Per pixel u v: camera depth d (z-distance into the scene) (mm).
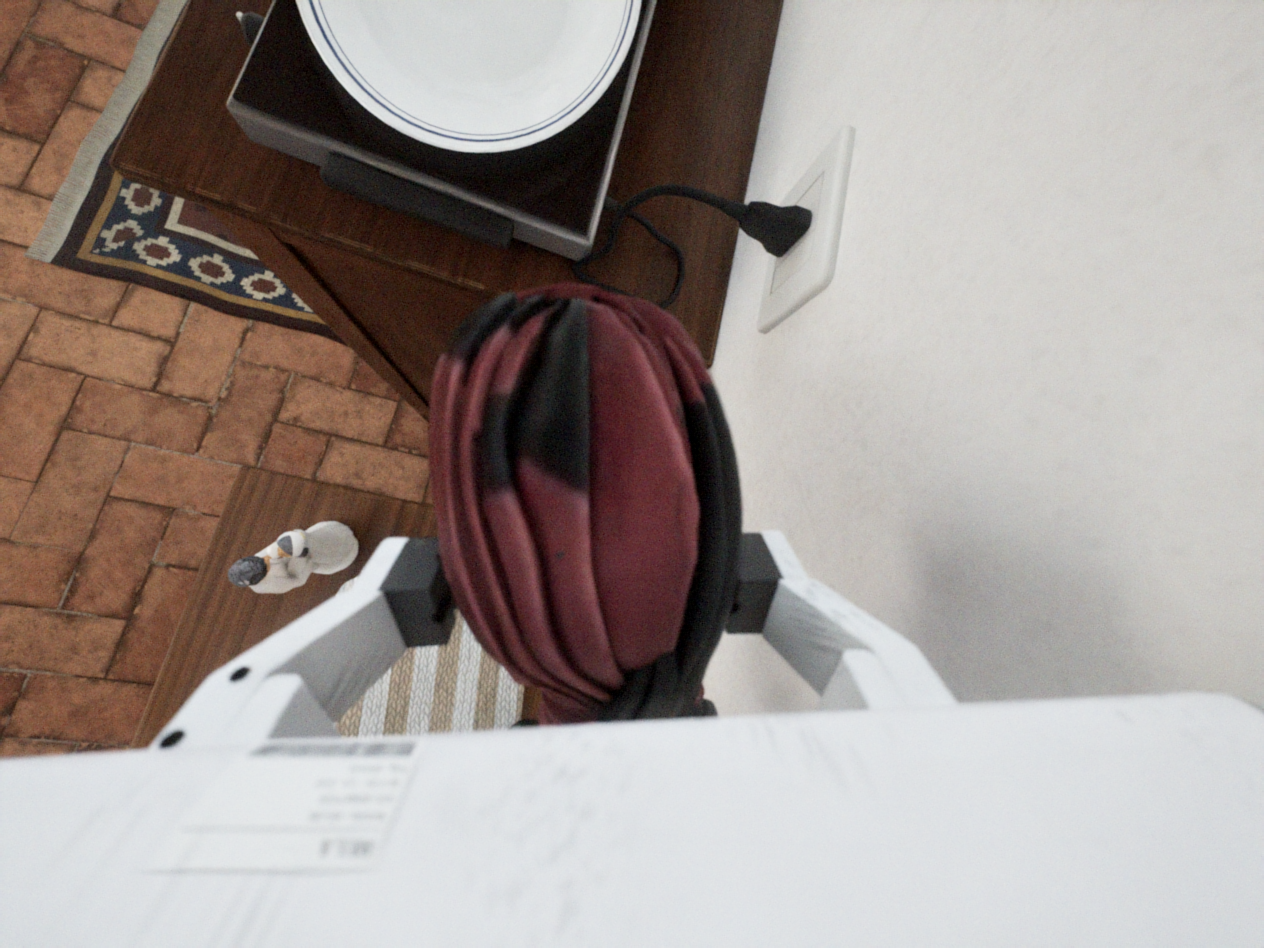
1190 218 105
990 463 136
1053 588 113
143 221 1070
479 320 74
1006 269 148
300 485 415
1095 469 111
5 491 952
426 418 1134
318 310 542
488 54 335
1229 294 96
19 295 996
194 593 384
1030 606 117
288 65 300
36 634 939
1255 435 87
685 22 451
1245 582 84
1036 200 144
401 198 315
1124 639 98
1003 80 169
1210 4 112
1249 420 88
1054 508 117
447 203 324
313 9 283
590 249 356
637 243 407
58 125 1053
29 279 1004
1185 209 106
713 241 429
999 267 151
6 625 928
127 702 964
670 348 79
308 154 317
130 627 981
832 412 220
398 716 410
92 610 967
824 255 252
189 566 1021
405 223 353
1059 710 55
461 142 298
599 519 64
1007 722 53
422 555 86
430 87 310
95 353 1021
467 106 313
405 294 460
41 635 941
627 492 64
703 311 417
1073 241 129
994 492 133
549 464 61
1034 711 54
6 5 1054
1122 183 121
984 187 165
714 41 458
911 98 222
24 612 938
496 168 331
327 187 340
